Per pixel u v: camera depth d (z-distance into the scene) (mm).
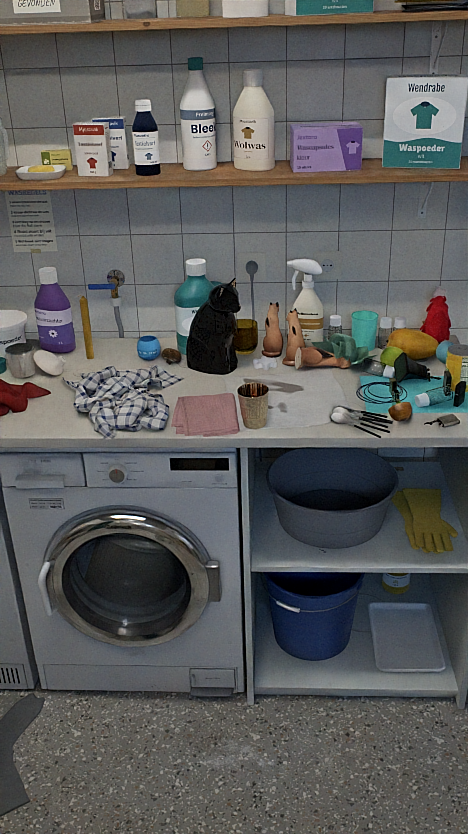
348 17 1850
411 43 2075
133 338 2441
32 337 2519
